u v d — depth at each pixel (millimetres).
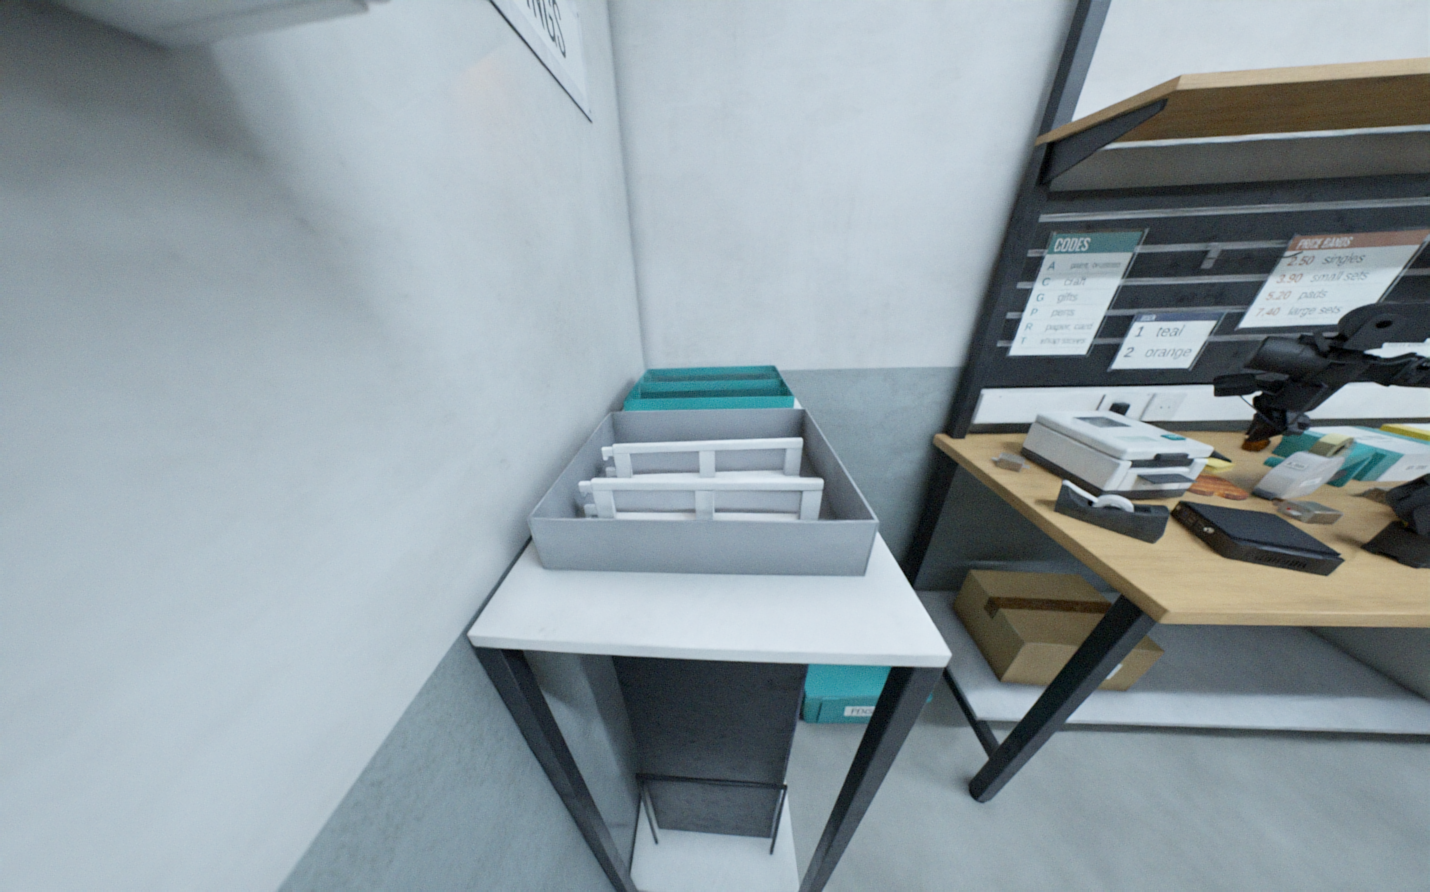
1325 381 571
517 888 376
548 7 458
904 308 961
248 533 165
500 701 357
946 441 1058
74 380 118
